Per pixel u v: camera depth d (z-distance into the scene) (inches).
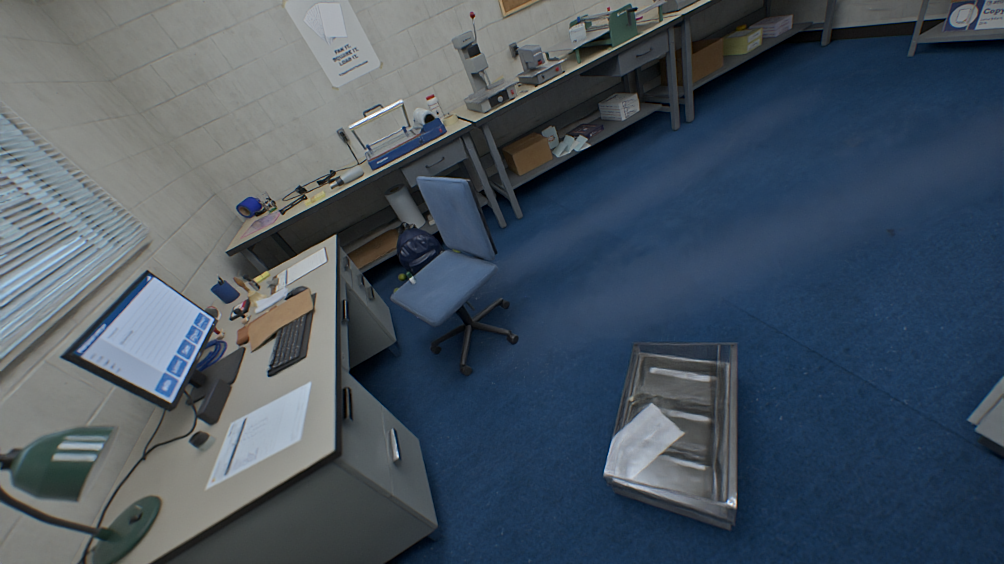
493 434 62.74
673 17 105.95
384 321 83.43
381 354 90.80
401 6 102.66
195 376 51.52
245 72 96.40
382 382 82.89
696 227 84.19
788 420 48.41
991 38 92.47
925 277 56.14
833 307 57.90
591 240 95.18
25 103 61.12
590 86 135.65
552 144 130.29
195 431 45.03
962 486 38.02
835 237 67.97
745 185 89.36
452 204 67.25
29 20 72.71
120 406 49.02
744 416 50.71
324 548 41.93
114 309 43.49
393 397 78.05
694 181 98.59
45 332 45.41
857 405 46.85
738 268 70.75
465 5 108.45
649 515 46.07
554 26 120.88
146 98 91.37
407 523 45.96
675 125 124.22
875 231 65.77
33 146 56.57
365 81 107.74
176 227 80.93
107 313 42.32
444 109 119.83
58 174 58.87
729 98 130.07
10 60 62.99
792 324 58.25
